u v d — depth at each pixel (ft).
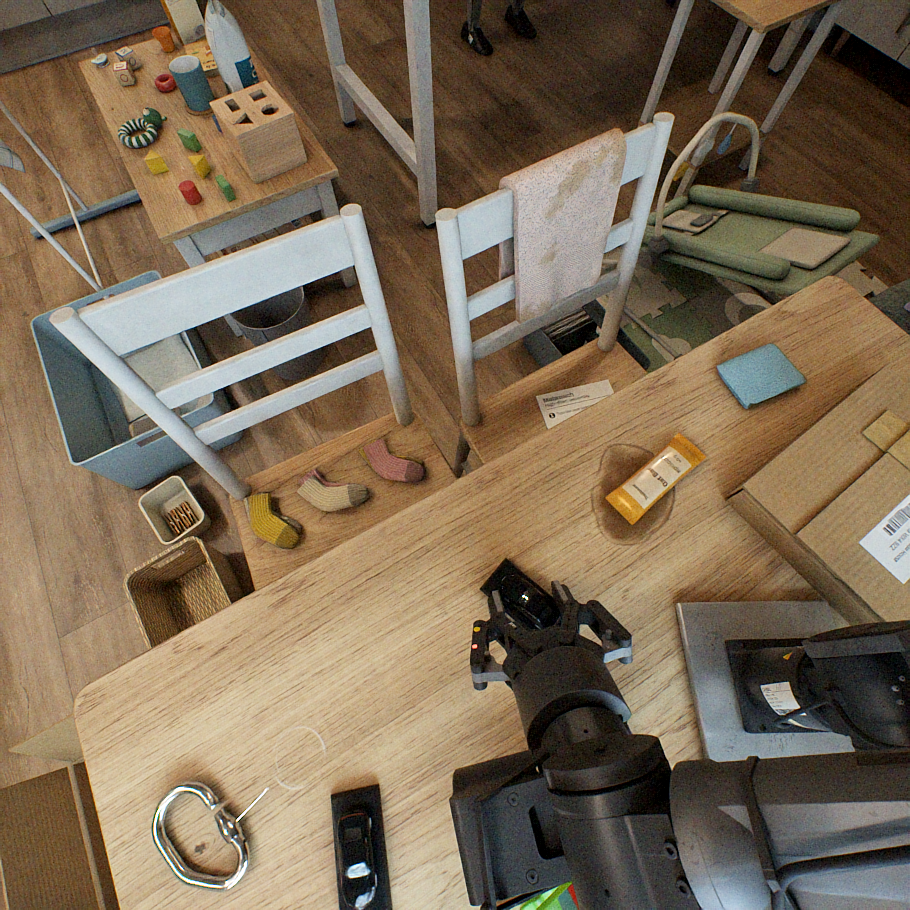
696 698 1.495
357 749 1.477
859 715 1.088
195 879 1.331
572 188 2.006
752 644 1.535
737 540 1.716
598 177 2.036
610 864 0.650
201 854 1.379
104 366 1.833
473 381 2.629
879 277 5.290
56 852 2.255
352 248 1.957
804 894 0.547
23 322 5.183
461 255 1.986
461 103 6.558
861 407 1.781
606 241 2.346
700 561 1.688
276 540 2.627
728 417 1.908
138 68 4.648
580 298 2.649
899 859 0.470
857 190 5.820
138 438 3.827
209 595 4.018
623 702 1.075
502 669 1.286
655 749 0.741
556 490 1.797
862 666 1.087
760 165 6.011
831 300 2.129
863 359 2.007
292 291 4.455
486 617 1.623
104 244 5.614
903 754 0.561
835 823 0.539
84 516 4.322
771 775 0.600
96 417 4.486
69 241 5.639
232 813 1.416
